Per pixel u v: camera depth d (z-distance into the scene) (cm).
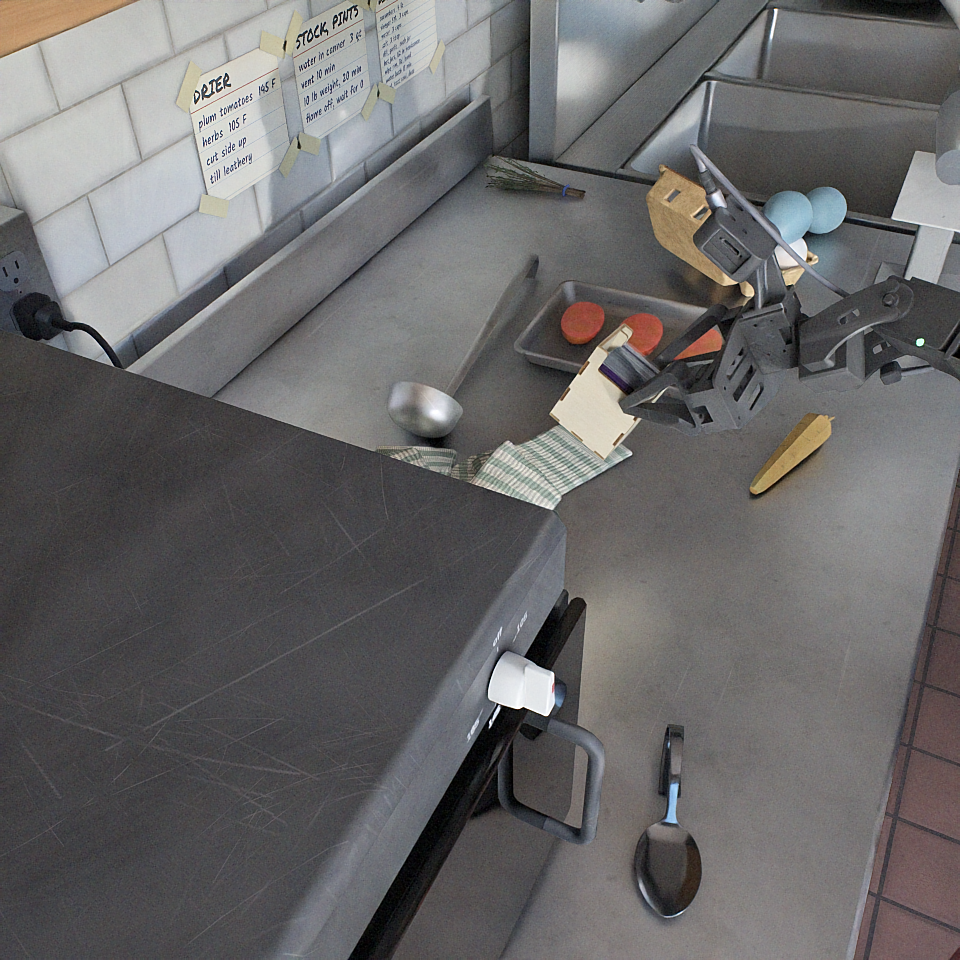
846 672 76.6
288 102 111.1
